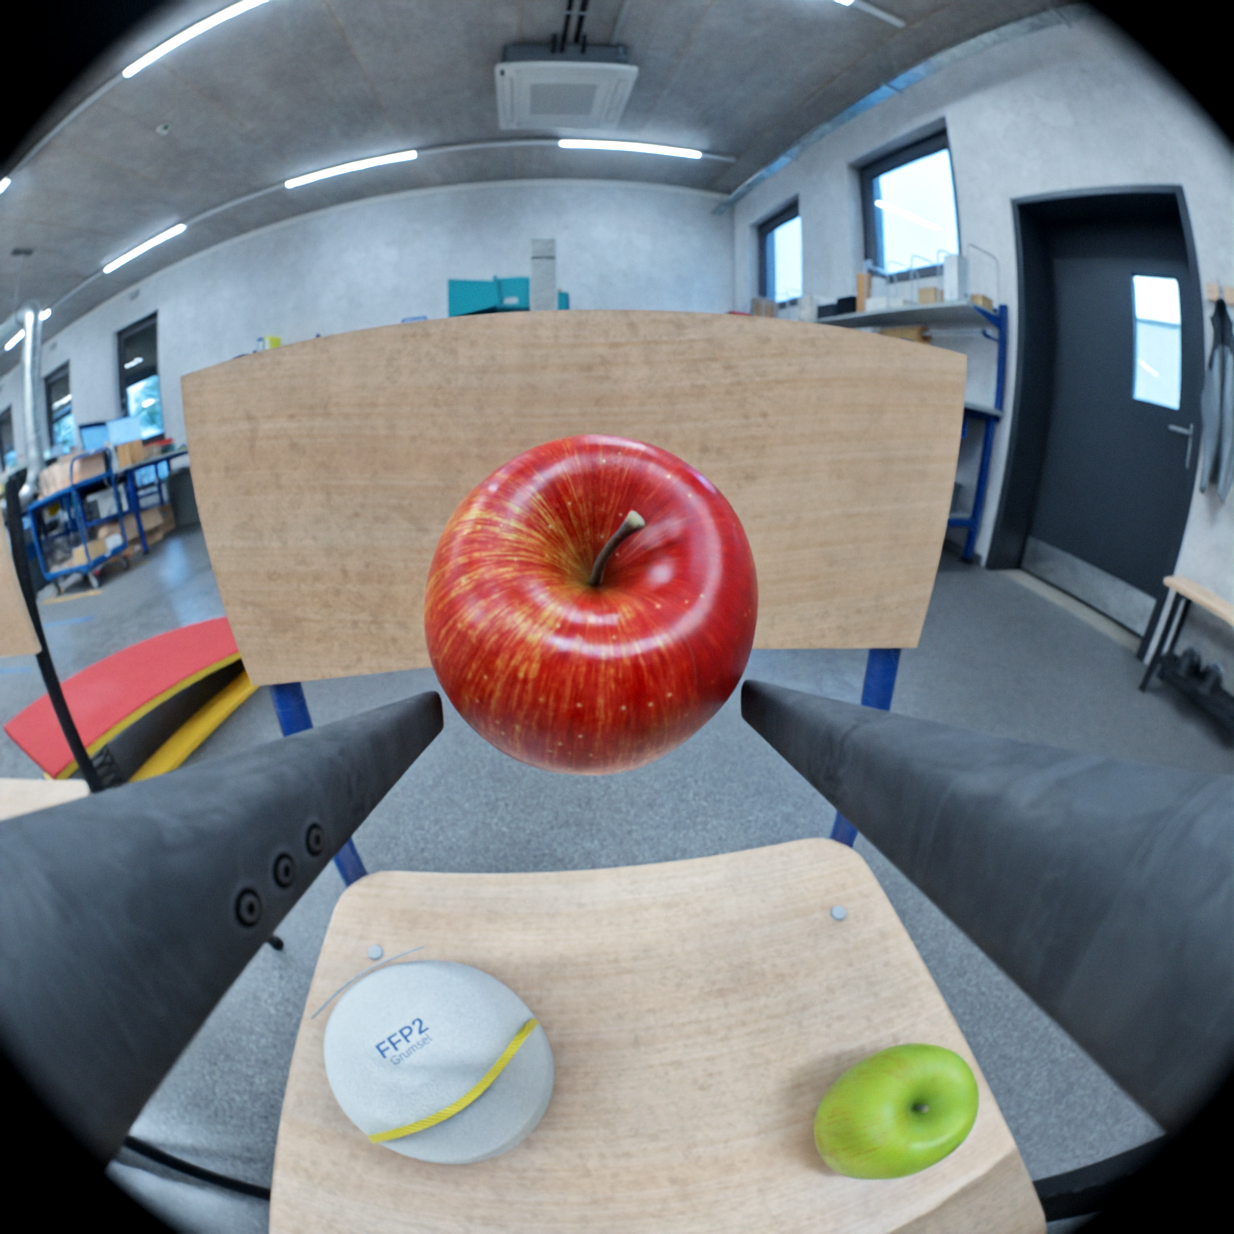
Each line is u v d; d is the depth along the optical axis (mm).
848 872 281
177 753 871
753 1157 117
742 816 871
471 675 76
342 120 1943
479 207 3939
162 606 1794
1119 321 1163
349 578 207
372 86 1632
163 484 4309
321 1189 69
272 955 510
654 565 87
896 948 220
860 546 228
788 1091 150
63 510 2301
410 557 212
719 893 277
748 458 212
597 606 80
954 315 1924
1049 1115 192
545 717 74
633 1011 203
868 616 245
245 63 768
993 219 1476
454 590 77
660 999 210
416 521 206
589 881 288
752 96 2178
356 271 3961
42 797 220
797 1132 127
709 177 3864
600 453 90
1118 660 1276
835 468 211
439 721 98
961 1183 64
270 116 1479
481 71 1791
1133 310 1048
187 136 1138
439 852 777
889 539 225
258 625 201
